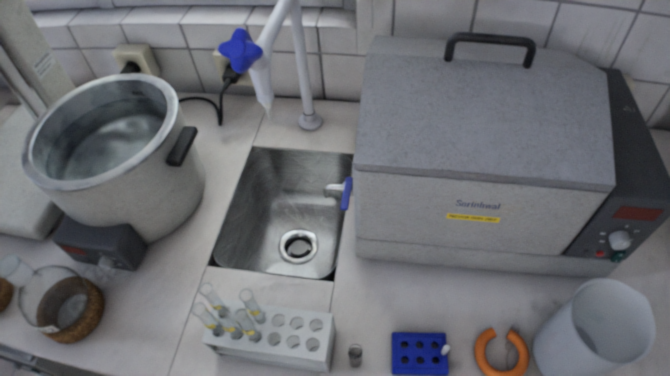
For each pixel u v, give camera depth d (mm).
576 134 460
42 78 710
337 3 811
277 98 923
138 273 653
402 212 532
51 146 641
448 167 460
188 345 578
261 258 839
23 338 576
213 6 849
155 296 627
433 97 484
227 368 557
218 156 815
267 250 852
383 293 626
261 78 522
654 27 674
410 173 471
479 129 470
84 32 852
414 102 484
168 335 587
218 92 955
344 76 872
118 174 542
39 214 670
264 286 637
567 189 453
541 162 454
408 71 496
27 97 732
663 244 661
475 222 529
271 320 530
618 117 542
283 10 577
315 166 849
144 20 827
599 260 570
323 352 503
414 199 506
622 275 629
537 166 453
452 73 491
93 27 838
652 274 627
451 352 566
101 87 681
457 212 516
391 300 619
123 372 551
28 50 667
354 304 616
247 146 830
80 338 573
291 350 505
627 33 696
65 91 775
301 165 853
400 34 774
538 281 630
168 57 886
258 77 520
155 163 585
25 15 647
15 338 575
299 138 841
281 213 911
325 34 795
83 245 592
